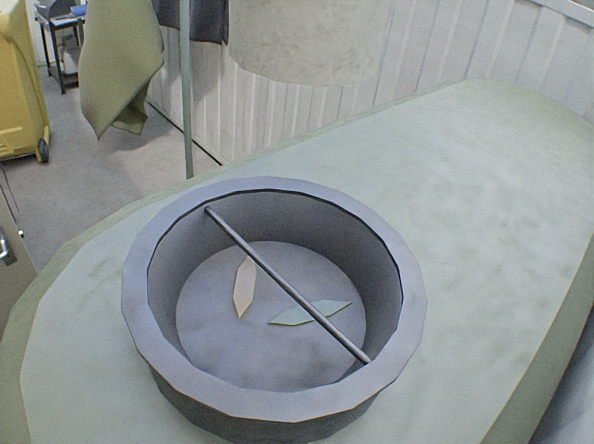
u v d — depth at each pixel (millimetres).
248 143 2732
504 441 334
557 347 425
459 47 1390
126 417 315
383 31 205
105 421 308
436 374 380
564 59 1106
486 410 349
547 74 1174
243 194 442
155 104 3709
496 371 384
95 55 2422
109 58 2422
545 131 876
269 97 2368
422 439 325
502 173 693
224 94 2743
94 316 390
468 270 497
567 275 504
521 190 658
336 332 322
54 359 344
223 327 377
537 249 541
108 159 3083
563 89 1150
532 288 481
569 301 474
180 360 280
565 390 464
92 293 411
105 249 462
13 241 1062
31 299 404
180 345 346
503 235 558
